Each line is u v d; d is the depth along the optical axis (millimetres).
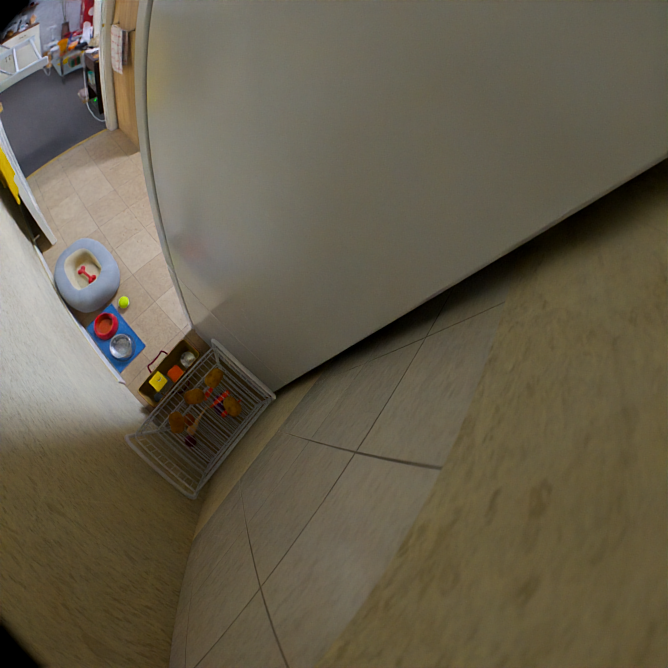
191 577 241
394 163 177
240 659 77
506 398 134
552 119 102
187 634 121
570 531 58
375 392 298
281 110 180
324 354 492
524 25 68
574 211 133
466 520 94
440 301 359
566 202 132
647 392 67
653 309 83
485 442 123
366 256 263
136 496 376
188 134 250
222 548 258
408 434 184
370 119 158
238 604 135
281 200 265
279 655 74
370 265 269
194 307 875
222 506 434
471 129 133
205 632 116
